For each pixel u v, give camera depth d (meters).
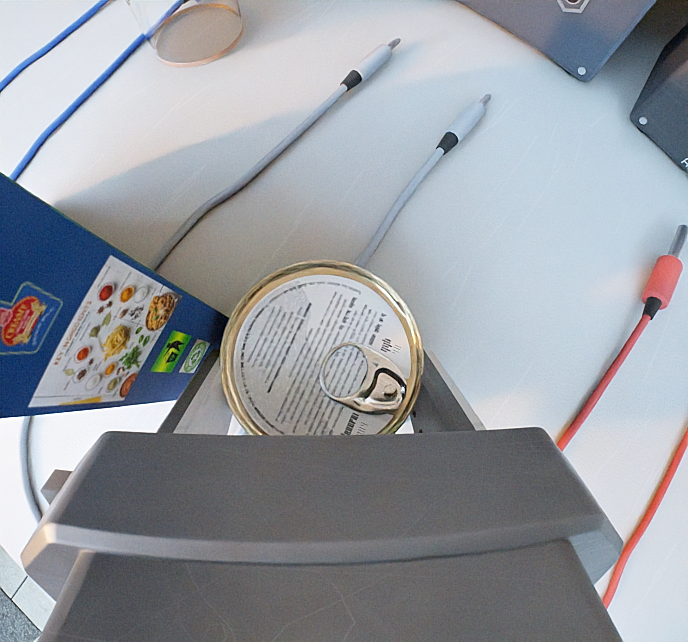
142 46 0.173
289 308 0.120
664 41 0.188
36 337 0.051
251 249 0.154
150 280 0.076
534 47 0.172
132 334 0.079
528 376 0.147
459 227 0.157
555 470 0.057
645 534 0.136
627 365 0.149
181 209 0.156
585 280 0.155
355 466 0.059
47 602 0.722
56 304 0.053
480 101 0.163
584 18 0.138
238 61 0.171
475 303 0.152
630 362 0.149
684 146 0.151
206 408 0.096
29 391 0.054
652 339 0.151
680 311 0.154
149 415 0.142
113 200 0.157
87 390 0.071
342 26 0.177
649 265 0.157
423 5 0.181
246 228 0.155
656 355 0.150
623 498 0.139
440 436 0.066
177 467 0.057
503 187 0.161
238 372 0.116
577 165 0.165
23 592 0.723
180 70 0.170
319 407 0.115
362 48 0.174
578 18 0.140
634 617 0.129
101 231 0.154
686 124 0.142
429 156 0.163
